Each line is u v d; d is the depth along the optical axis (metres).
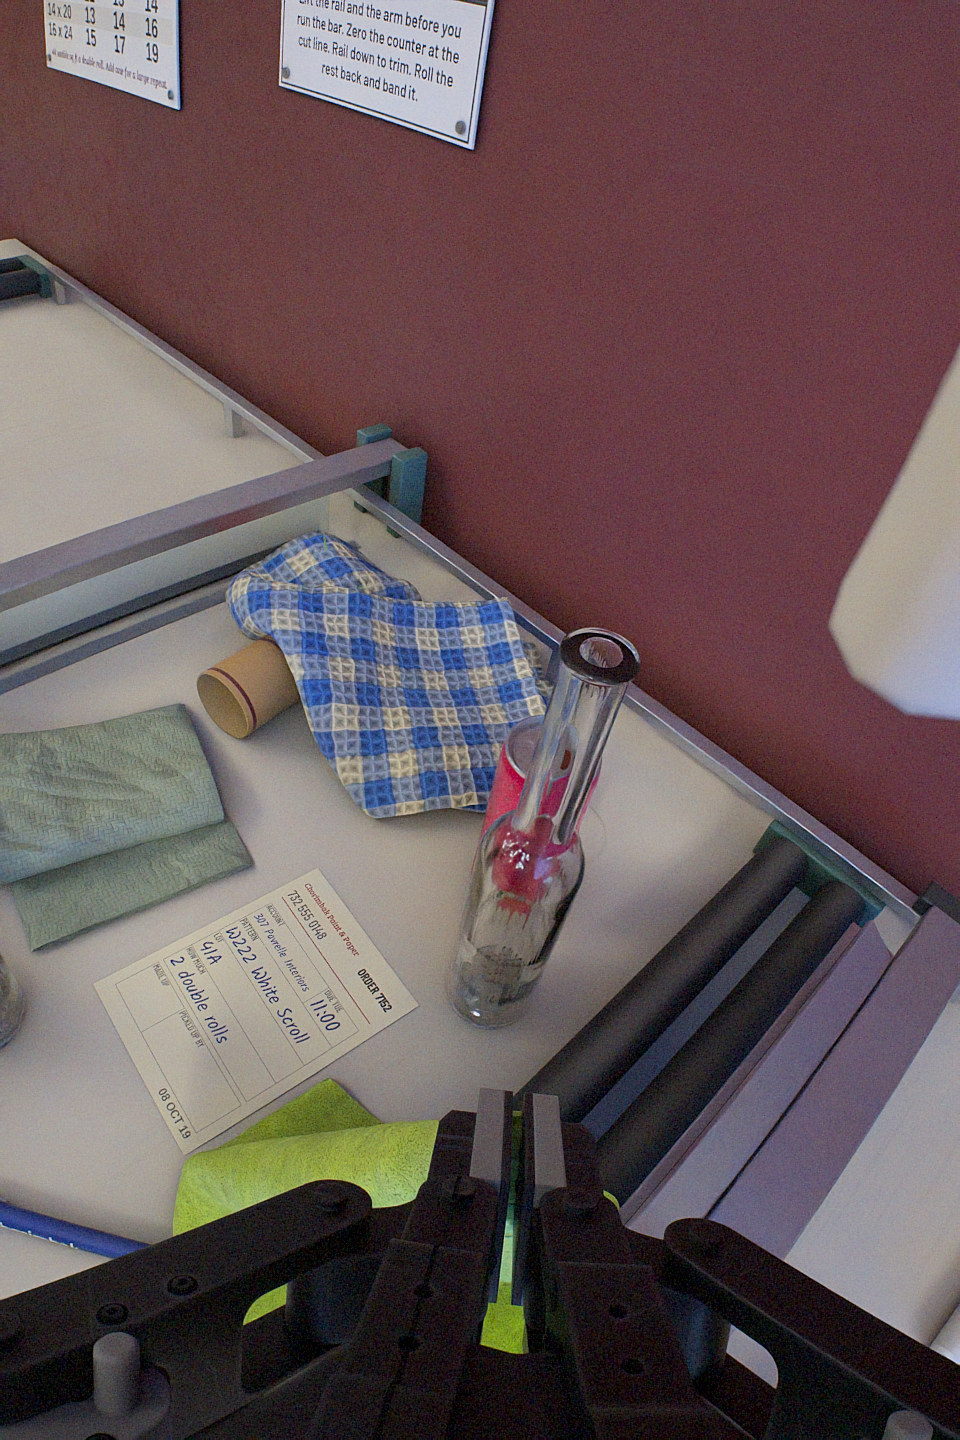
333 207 0.679
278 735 0.575
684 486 0.563
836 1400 0.088
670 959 0.460
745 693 0.604
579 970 0.487
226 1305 0.095
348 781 0.533
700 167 0.454
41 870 0.458
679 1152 0.370
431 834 0.537
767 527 0.532
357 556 0.632
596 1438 0.068
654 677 0.661
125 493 0.745
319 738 0.544
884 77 0.366
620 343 0.548
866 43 0.364
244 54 0.667
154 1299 0.089
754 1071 0.382
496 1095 0.159
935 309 0.404
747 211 0.448
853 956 0.436
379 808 0.526
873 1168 0.429
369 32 0.560
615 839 0.559
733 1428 0.080
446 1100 0.423
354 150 0.633
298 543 0.613
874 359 0.438
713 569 0.576
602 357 0.563
